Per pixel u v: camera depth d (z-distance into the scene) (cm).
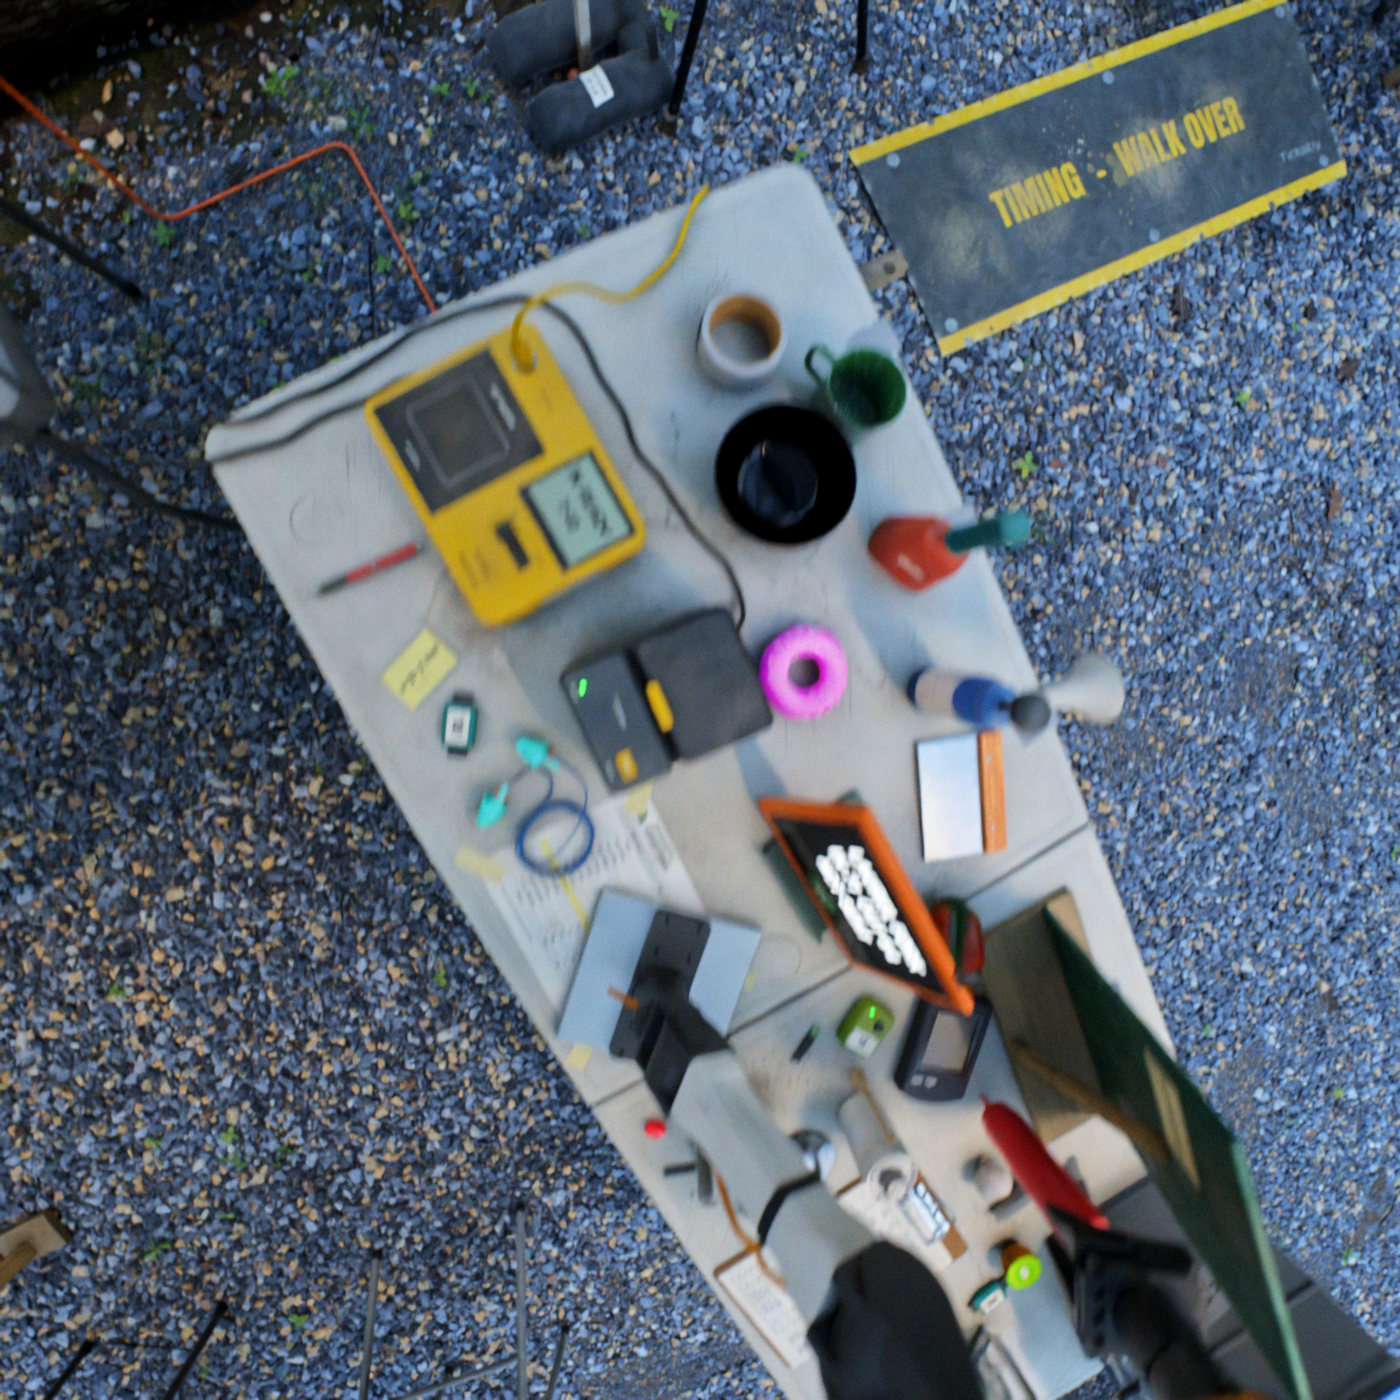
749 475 63.9
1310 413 158.1
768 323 62.2
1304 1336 59.8
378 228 124.6
